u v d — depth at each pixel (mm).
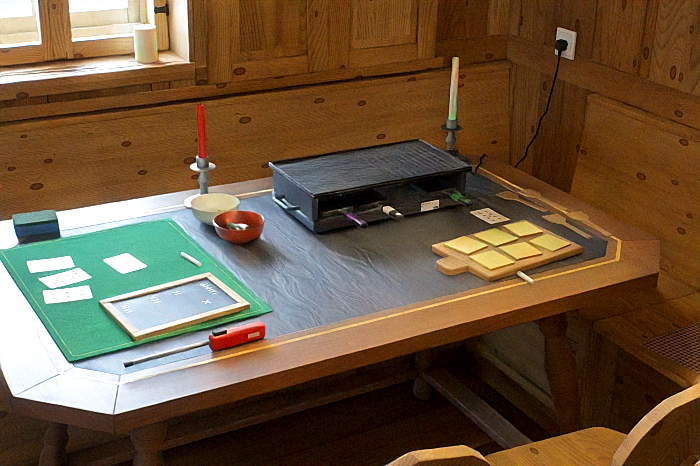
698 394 1610
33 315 1965
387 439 2933
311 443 2908
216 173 3072
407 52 3276
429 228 2395
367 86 3234
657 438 1619
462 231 2382
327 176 2397
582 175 3190
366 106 3269
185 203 2492
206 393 1735
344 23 3127
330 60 3150
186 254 2202
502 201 2562
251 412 2820
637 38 2960
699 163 2794
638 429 1611
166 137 2971
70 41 2932
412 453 1427
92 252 2225
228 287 2057
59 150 2830
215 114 3028
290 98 3134
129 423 1681
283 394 3037
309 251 2263
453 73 2731
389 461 2837
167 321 1931
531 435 2966
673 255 2889
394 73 3316
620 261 2245
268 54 3049
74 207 2887
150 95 2887
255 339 1888
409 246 2298
